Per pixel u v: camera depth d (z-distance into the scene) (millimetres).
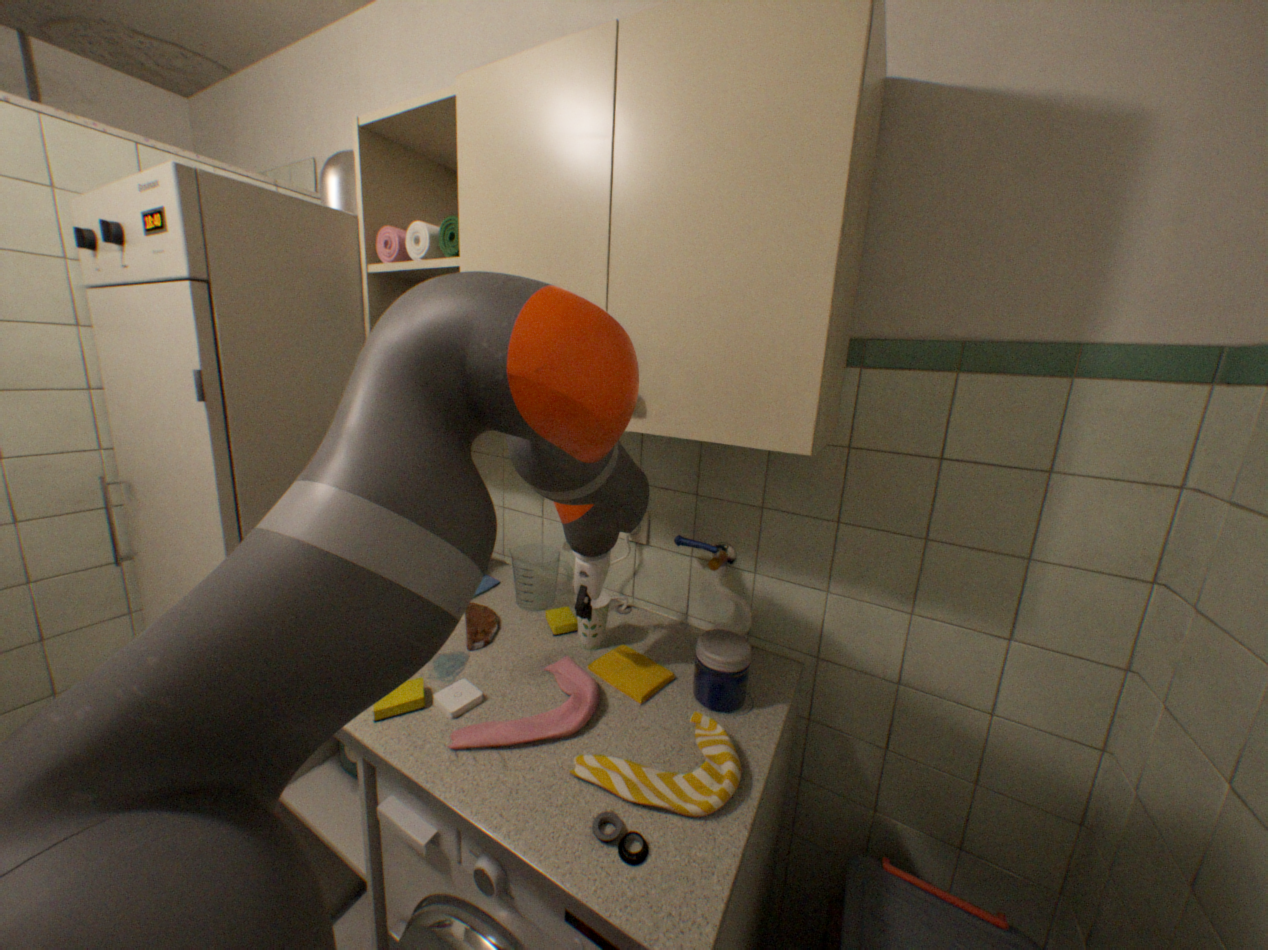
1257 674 526
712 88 639
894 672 921
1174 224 657
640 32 676
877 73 673
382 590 252
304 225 989
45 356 1085
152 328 957
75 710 216
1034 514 777
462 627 1066
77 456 1150
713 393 704
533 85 775
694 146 663
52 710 219
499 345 344
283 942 197
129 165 1157
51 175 1057
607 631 1082
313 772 1140
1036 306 742
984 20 721
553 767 714
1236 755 536
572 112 748
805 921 1102
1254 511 569
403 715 799
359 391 320
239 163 1821
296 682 240
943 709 889
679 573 1126
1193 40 624
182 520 1038
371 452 283
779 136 608
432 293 370
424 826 747
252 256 919
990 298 768
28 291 1051
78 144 1083
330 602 240
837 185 584
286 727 260
